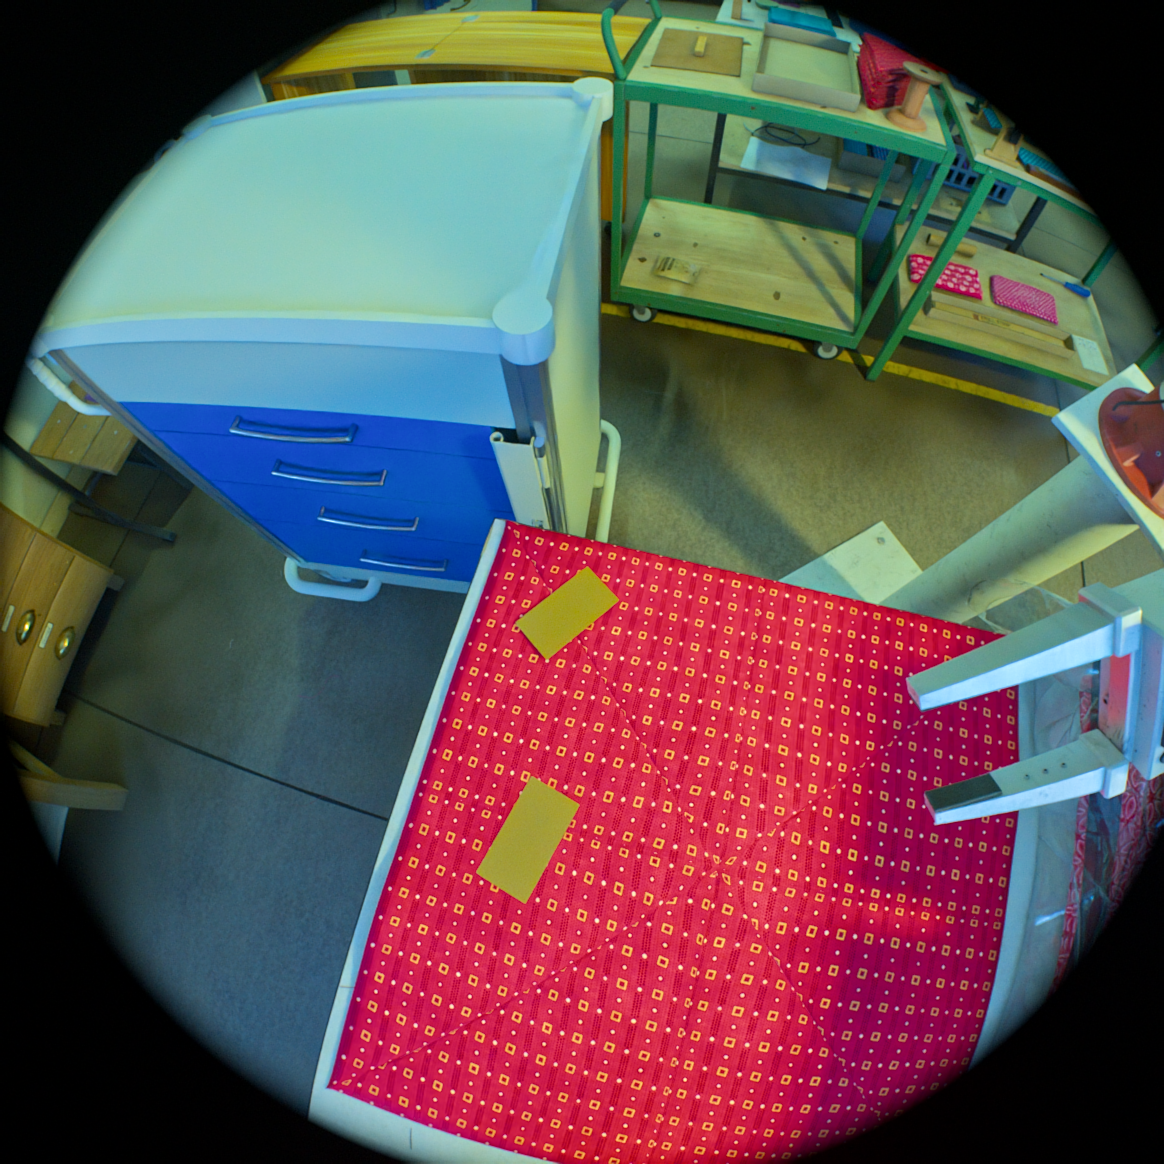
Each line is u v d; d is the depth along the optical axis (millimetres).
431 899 415
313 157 627
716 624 501
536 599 511
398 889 415
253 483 886
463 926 409
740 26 1264
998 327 1463
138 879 1183
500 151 615
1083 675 480
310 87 1447
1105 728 226
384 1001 386
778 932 407
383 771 1300
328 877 1207
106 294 546
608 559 526
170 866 1201
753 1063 370
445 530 968
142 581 1489
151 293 538
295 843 1234
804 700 476
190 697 1363
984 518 1552
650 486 1593
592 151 636
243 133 673
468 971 397
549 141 622
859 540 1512
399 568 1202
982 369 1773
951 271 1568
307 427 703
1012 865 419
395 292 521
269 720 1344
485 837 435
